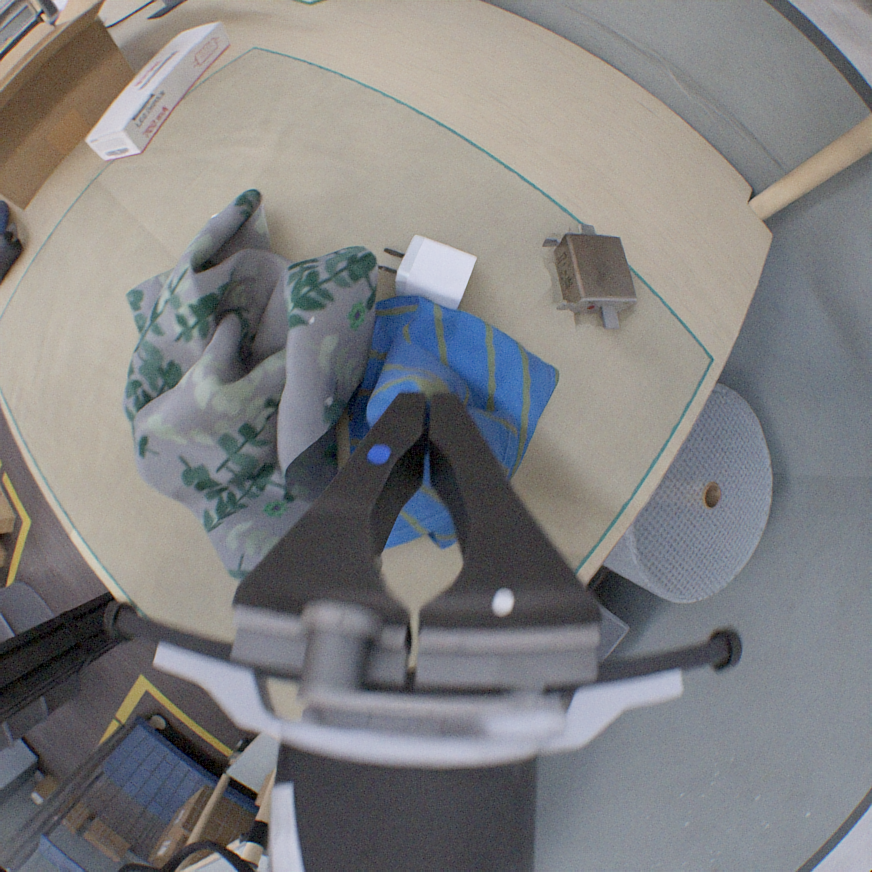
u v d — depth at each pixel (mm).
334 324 182
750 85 177
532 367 230
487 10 272
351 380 201
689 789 323
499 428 178
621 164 265
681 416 255
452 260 212
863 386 317
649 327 256
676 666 71
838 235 224
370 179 247
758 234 277
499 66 264
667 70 241
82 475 221
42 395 219
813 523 482
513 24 272
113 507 222
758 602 505
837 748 151
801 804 129
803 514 520
